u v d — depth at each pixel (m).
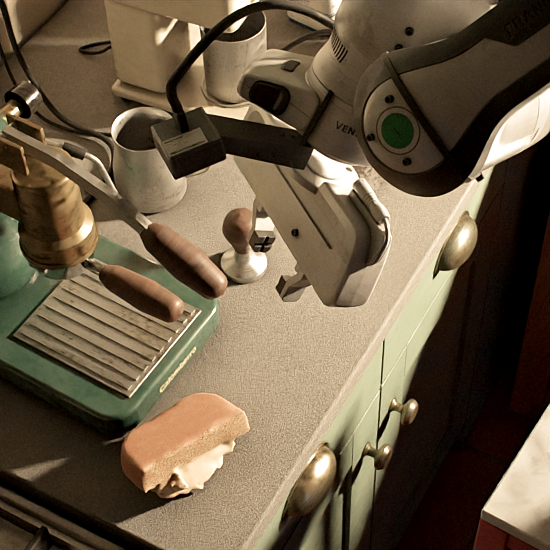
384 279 1.374
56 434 1.260
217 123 0.942
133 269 1.336
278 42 1.622
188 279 1.111
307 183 0.995
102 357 1.261
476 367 2.079
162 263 1.115
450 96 0.800
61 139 1.521
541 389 2.120
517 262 2.057
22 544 1.215
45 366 1.261
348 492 1.592
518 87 0.784
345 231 0.964
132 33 1.463
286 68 0.977
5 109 1.246
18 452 1.248
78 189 1.166
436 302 1.618
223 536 1.186
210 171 1.481
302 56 1.007
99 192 1.111
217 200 1.452
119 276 1.201
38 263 1.196
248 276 1.369
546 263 1.890
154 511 1.204
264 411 1.272
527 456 1.209
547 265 1.892
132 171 1.393
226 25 0.923
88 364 1.256
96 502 1.211
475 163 0.819
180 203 1.451
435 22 0.897
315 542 1.552
